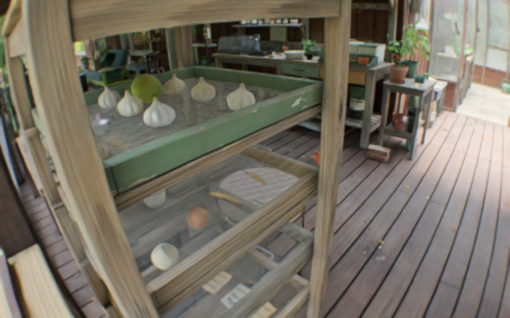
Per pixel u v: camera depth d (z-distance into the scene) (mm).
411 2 2936
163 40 5876
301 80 661
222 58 4072
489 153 2889
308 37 3691
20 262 703
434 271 1581
